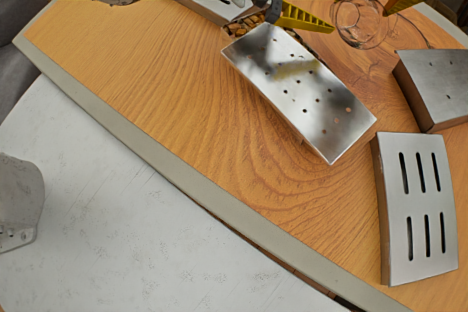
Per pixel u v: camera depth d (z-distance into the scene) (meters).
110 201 0.418
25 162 0.417
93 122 0.468
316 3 0.503
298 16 0.339
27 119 0.478
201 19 0.487
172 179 0.385
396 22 0.492
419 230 0.315
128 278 0.377
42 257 0.383
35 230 0.396
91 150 0.449
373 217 0.358
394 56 0.457
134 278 0.377
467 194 0.361
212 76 0.439
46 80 0.510
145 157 0.397
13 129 0.471
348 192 0.372
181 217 0.410
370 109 0.416
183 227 0.405
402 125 0.406
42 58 0.480
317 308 0.358
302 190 0.375
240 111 0.417
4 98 0.810
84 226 0.404
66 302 0.358
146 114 0.419
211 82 0.435
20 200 0.362
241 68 0.386
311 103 0.366
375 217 0.358
